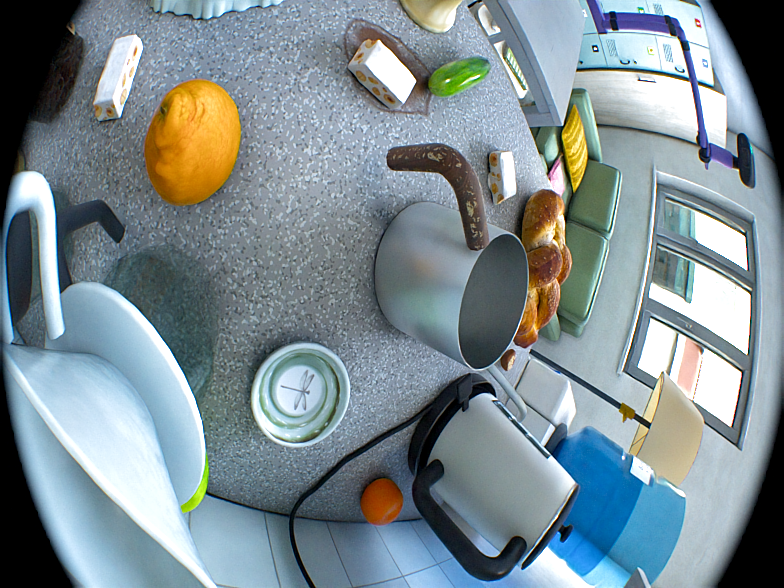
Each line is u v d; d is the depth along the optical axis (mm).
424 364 309
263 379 192
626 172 1346
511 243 198
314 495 272
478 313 258
